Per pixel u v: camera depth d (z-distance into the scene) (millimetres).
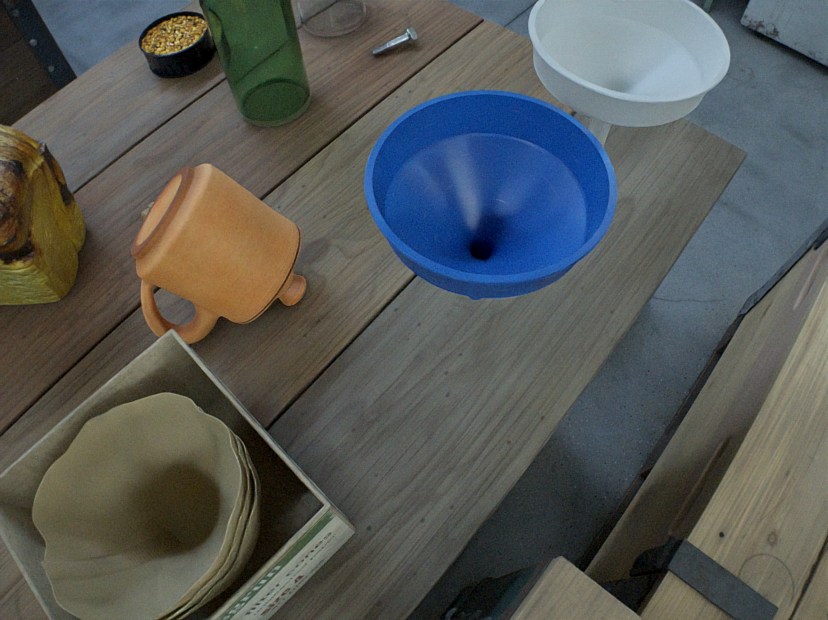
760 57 1735
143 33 551
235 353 405
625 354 1252
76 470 281
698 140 491
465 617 492
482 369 393
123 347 410
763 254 1367
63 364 405
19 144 365
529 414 377
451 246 339
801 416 601
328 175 482
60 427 281
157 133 517
